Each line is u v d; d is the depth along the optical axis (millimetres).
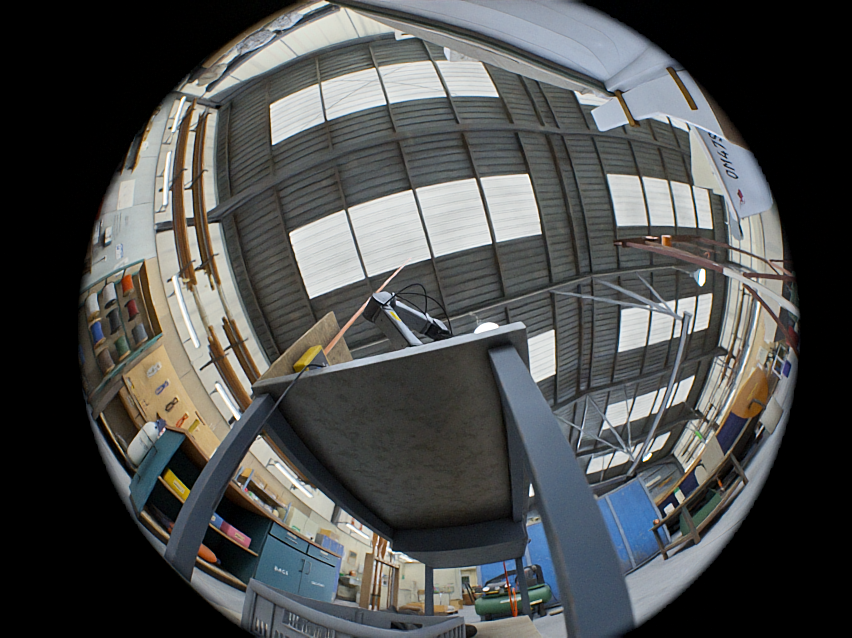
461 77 3241
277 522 1079
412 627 231
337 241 4286
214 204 3008
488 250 4957
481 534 760
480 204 4570
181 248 1987
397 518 787
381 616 230
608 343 6312
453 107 3490
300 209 3860
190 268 2146
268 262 4058
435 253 4800
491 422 539
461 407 517
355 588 3206
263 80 1880
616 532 1503
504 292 5207
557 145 4251
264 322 4317
